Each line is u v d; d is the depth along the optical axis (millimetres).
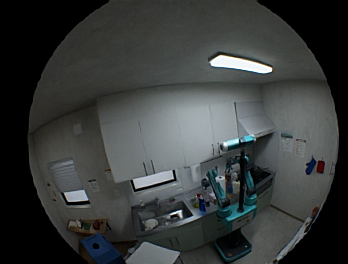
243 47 615
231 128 1891
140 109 1453
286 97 1603
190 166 2064
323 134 993
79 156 1498
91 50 370
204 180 1784
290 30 216
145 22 324
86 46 316
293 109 1531
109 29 286
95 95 1130
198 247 1733
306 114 1296
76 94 844
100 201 1664
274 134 2028
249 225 1939
